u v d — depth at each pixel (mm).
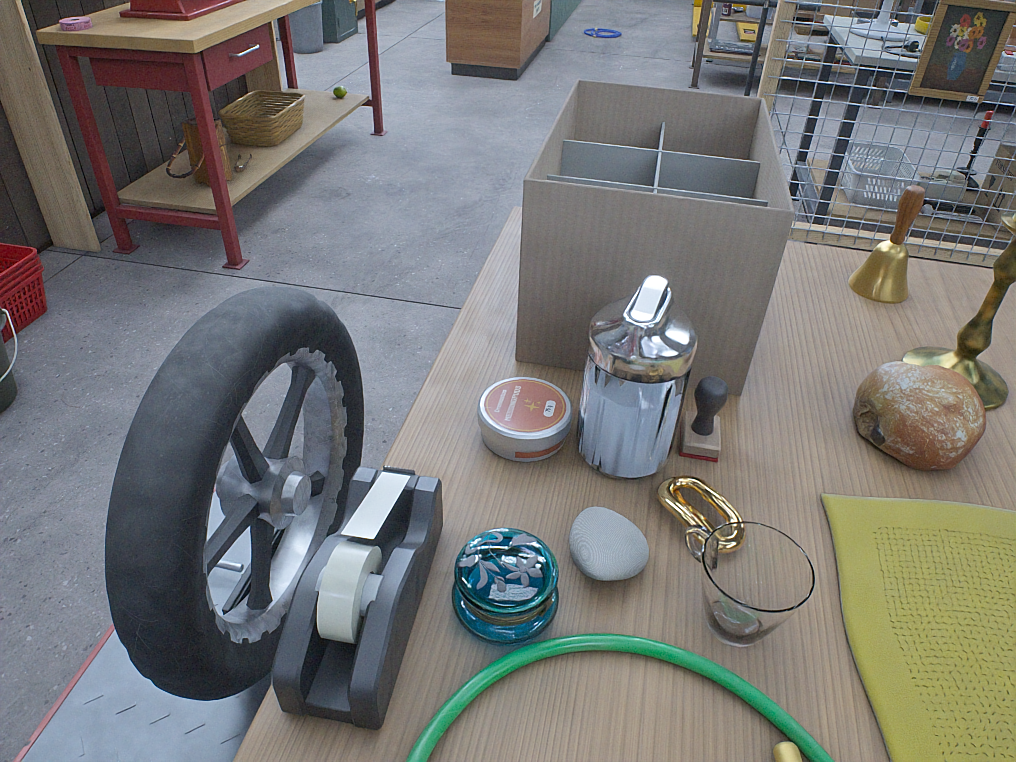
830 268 816
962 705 395
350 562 376
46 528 1571
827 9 5920
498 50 4434
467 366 644
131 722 1054
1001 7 1744
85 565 1497
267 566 1074
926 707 394
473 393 614
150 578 759
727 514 492
